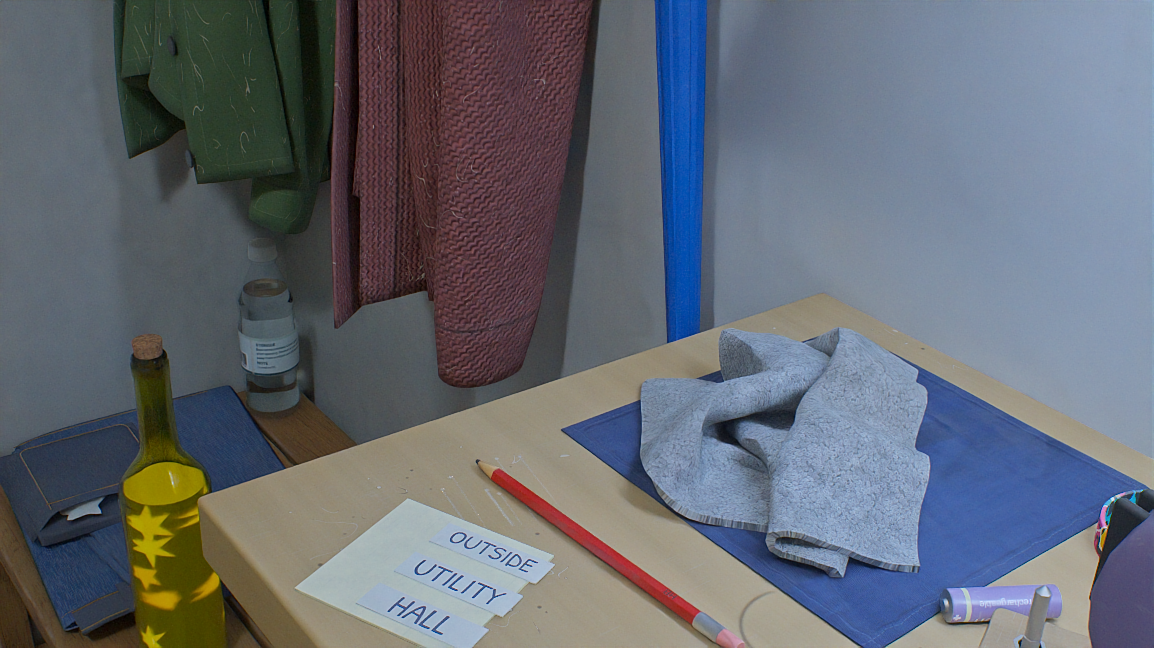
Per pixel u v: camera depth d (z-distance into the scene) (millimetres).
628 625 550
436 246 960
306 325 1550
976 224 739
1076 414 715
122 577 1198
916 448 679
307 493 626
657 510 624
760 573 582
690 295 896
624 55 953
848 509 594
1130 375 682
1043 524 624
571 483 642
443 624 543
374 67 948
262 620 583
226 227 1488
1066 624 560
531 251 988
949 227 754
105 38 1325
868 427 625
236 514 608
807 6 800
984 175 726
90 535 1262
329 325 1496
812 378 654
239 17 1184
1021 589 557
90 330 1437
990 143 718
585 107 1006
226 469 1359
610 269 1032
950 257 759
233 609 1222
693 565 587
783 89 834
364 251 1009
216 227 1481
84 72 1325
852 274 825
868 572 586
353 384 1482
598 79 985
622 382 732
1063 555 604
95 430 1364
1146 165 647
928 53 736
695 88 844
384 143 976
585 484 641
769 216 872
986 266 740
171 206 1438
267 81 1216
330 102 1330
